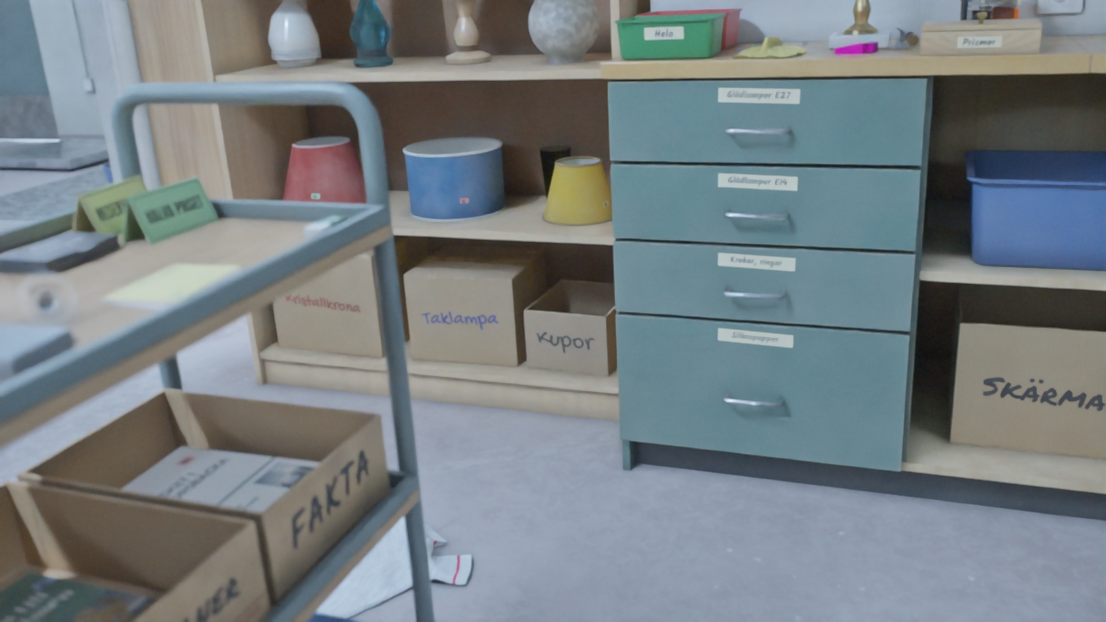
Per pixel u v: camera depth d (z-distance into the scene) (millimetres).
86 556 1045
